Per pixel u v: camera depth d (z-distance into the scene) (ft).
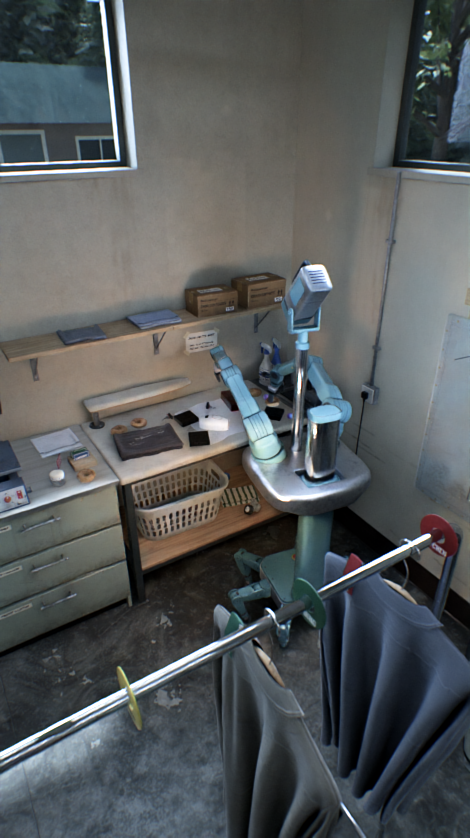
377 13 7.533
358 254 9.050
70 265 8.445
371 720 4.242
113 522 8.508
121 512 10.627
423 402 8.673
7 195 7.581
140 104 7.993
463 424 7.879
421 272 8.036
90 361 9.307
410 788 4.033
